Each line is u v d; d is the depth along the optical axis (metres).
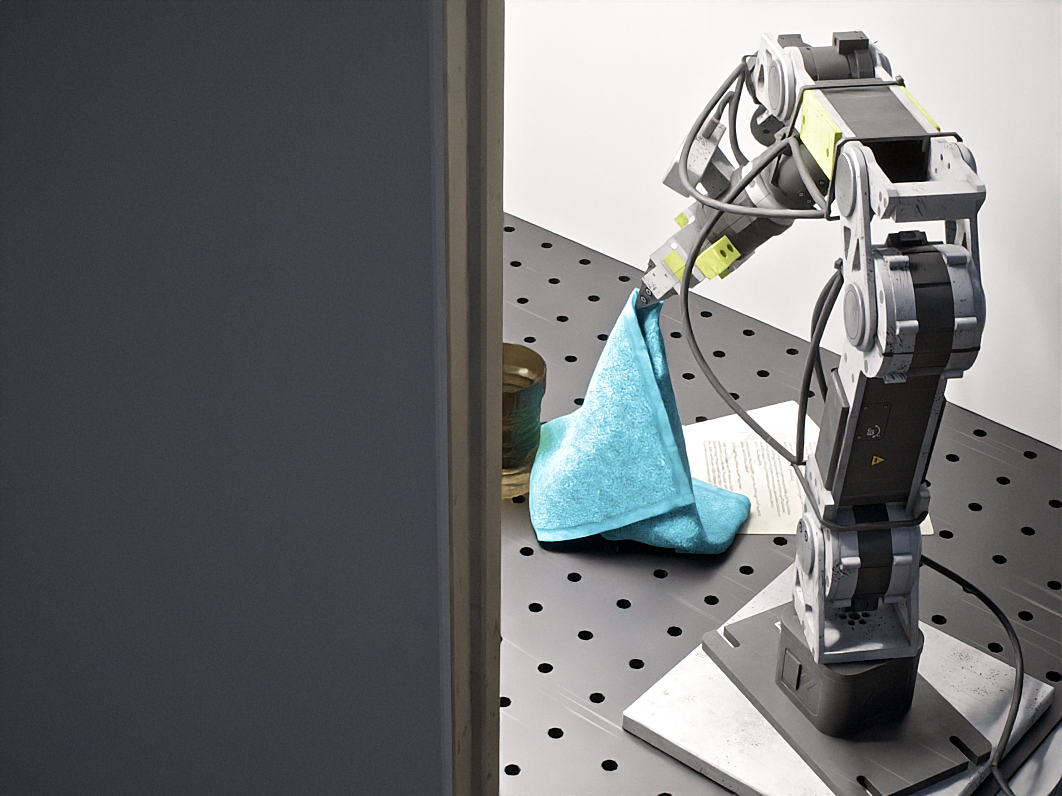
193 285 0.730
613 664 1.549
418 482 0.692
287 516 0.760
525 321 1.958
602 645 1.567
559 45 1.972
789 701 1.477
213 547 0.808
